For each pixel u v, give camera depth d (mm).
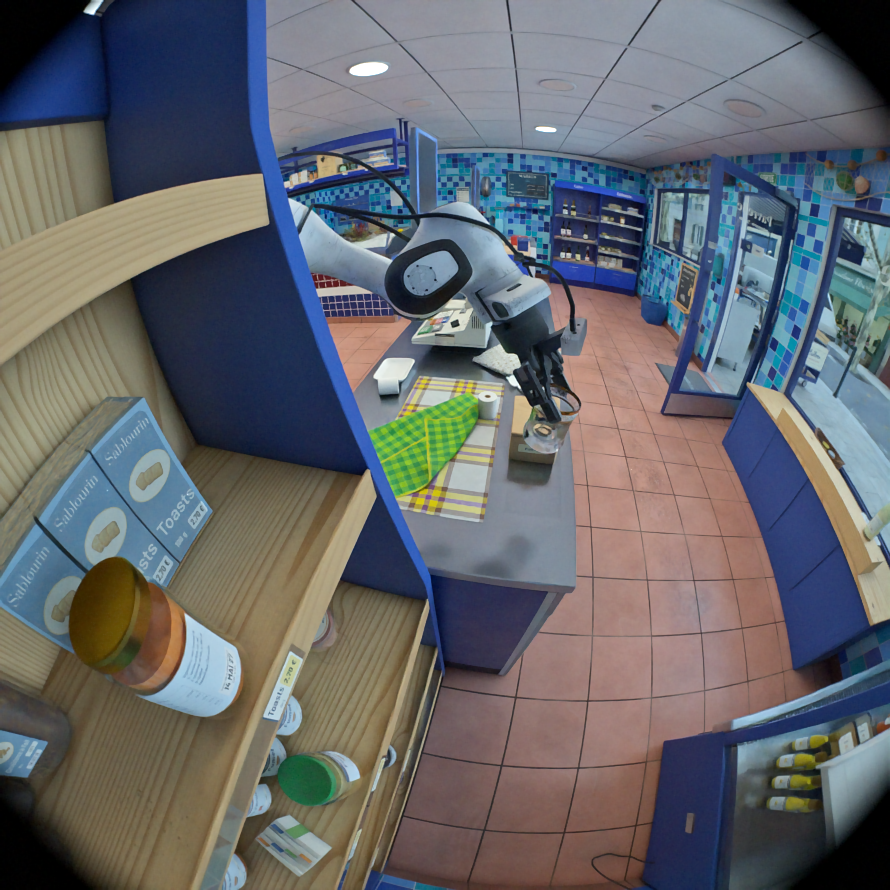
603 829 512
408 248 385
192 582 257
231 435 385
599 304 4469
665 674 981
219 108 123
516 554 590
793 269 1199
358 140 2393
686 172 2383
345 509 317
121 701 140
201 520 305
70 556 146
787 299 1358
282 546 297
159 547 242
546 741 874
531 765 803
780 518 1228
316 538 305
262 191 177
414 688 705
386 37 728
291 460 384
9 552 81
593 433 2195
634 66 724
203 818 86
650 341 3465
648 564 1416
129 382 288
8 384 116
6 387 114
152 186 169
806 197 786
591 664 1097
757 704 689
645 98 1086
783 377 1544
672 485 1788
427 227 377
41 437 166
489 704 1023
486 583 576
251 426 362
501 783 758
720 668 910
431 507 682
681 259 3142
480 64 1094
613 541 1547
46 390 167
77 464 152
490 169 4423
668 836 340
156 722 139
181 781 105
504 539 617
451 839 574
